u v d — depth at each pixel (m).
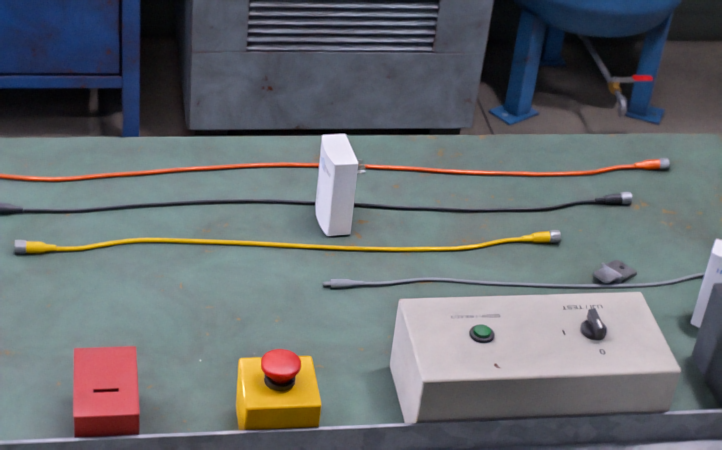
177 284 1.614
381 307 1.614
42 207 1.712
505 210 1.793
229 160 1.834
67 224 1.688
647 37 3.621
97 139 1.846
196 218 1.723
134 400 1.357
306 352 1.538
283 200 1.763
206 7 3.142
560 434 1.443
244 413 1.371
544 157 1.911
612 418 1.441
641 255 1.745
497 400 1.407
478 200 1.811
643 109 3.732
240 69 3.248
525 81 3.621
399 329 1.477
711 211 1.840
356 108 3.360
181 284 1.615
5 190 1.734
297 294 1.619
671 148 1.961
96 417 1.337
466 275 1.679
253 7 3.177
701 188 1.884
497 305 1.483
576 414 1.437
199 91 3.266
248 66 3.247
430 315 1.459
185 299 1.593
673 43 4.117
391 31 3.255
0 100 3.523
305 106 3.335
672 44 4.111
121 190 1.756
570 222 1.790
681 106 3.816
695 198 1.862
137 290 1.599
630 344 1.450
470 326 1.450
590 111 3.748
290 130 3.533
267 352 1.391
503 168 1.879
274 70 3.264
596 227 1.786
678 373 1.425
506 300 1.491
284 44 3.239
